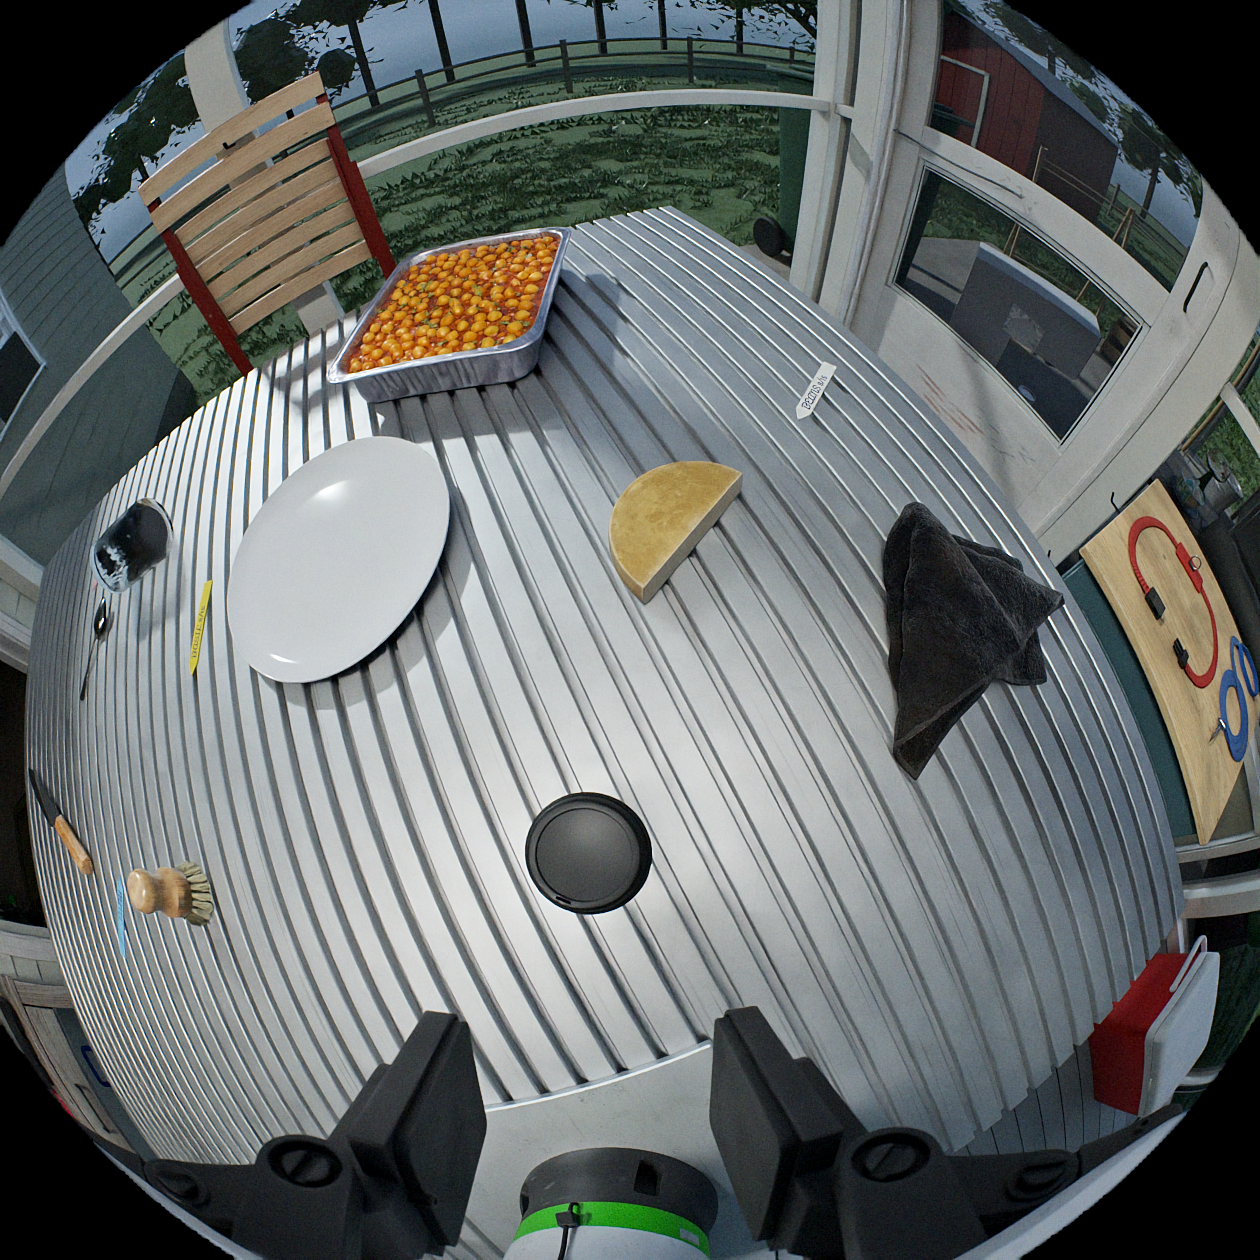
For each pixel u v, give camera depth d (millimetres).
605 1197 177
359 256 770
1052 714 342
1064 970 253
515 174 2775
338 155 528
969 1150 562
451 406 504
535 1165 228
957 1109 219
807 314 537
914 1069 255
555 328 544
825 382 485
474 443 495
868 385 487
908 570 366
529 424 498
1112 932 254
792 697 369
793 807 341
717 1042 66
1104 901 269
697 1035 291
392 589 415
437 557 409
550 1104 254
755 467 454
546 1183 201
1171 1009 365
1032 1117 552
